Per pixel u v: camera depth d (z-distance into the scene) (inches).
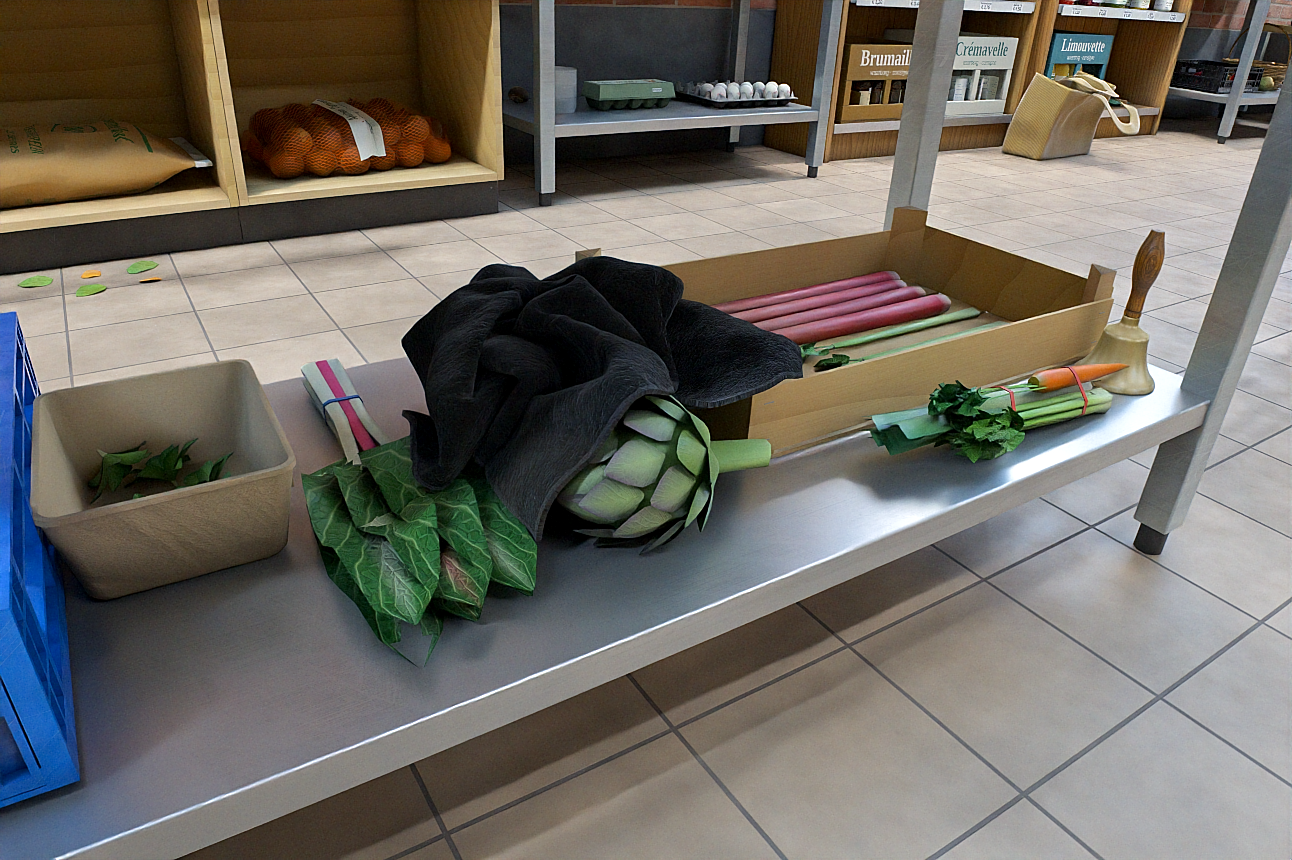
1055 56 130.49
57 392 24.29
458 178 79.36
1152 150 138.67
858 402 29.66
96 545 19.79
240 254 70.43
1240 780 27.21
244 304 60.55
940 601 34.84
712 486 22.83
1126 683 31.03
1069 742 28.49
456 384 24.48
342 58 87.94
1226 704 30.20
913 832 25.27
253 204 70.76
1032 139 123.62
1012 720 29.30
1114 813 26.02
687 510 23.38
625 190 95.15
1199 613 34.69
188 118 81.98
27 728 15.02
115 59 77.39
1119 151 135.67
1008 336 33.01
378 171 79.94
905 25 127.22
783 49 115.24
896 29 126.02
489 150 81.49
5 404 20.22
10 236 63.62
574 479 22.49
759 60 117.27
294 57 85.48
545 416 23.18
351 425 27.88
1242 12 177.11
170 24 78.58
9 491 17.00
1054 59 130.65
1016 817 25.82
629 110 94.87
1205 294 72.20
